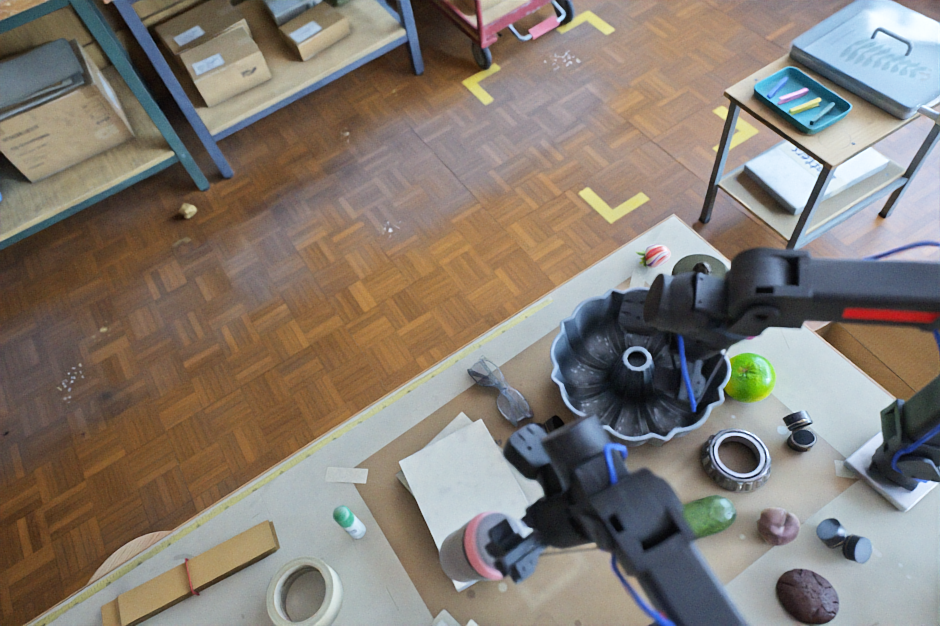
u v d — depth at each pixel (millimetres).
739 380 1041
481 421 1090
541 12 2882
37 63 2346
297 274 2342
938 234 2046
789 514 956
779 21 2622
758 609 933
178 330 2292
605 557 993
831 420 1050
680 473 1040
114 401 2181
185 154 2472
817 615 906
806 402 1070
